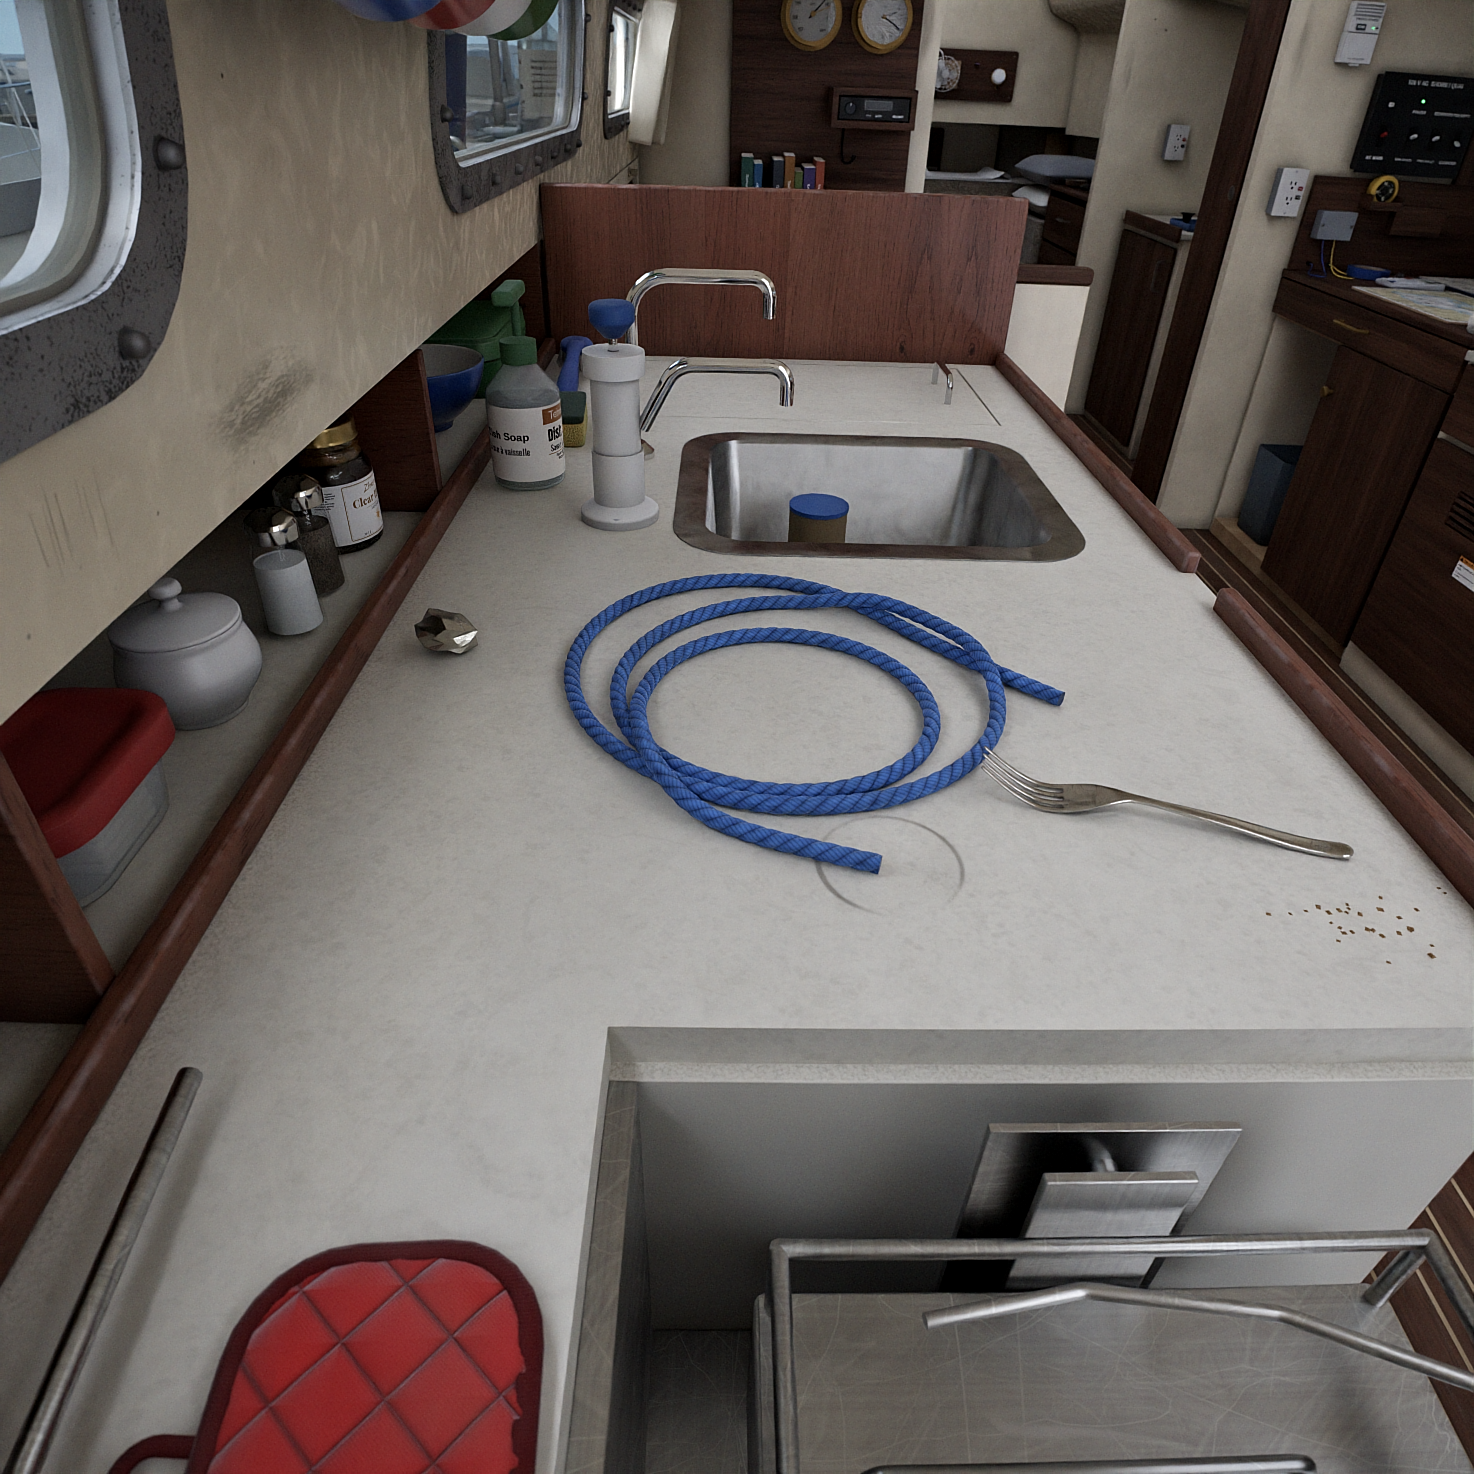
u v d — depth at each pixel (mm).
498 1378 274
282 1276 296
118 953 414
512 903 447
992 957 427
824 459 1015
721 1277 498
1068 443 1024
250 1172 334
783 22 2366
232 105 419
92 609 360
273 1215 321
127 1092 358
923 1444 352
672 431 1030
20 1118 347
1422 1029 399
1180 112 3586
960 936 437
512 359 822
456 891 452
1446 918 453
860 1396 365
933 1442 352
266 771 488
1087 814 512
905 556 775
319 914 437
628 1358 369
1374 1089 409
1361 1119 422
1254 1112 417
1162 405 3145
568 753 545
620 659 616
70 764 434
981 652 615
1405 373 2237
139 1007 373
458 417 1054
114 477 365
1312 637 2583
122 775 430
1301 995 412
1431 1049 408
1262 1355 378
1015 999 408
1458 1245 1211
